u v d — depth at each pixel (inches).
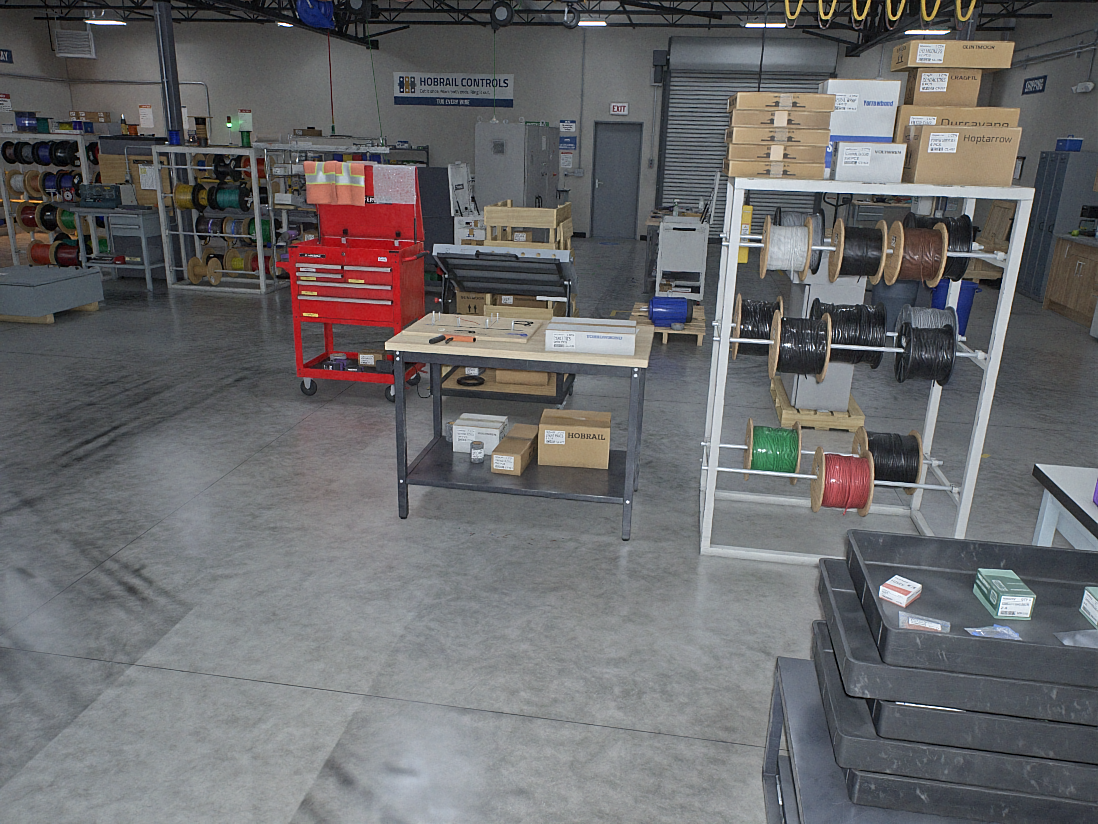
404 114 625.05
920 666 63.32
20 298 304.69
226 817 91.06
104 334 298.07
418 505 168.81
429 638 124.46
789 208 599.83
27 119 387.82
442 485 158.96
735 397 246.84
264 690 111.83
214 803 92.90
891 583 73.19
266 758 99.77
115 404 224.04
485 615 130.86
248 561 144.98
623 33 584.24
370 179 230.32
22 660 116.52
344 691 112.11
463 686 113.87
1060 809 65.24
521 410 229.26
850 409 223.31
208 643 121.63
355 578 140.53
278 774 97.35
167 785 95.23
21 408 218.69
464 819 91.76
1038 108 480.42
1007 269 129.42
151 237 397.18
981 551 76.97
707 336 323.20
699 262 360.45
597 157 618.39
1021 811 65.82
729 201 157.45
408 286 227.47
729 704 111.86
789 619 132.32
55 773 96.48
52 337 291.72
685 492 178.98
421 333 155.65
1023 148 497.69
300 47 622.25
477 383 225.93
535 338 156.80
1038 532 101.86
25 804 91.98
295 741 102.68
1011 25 526.25
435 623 128.32
